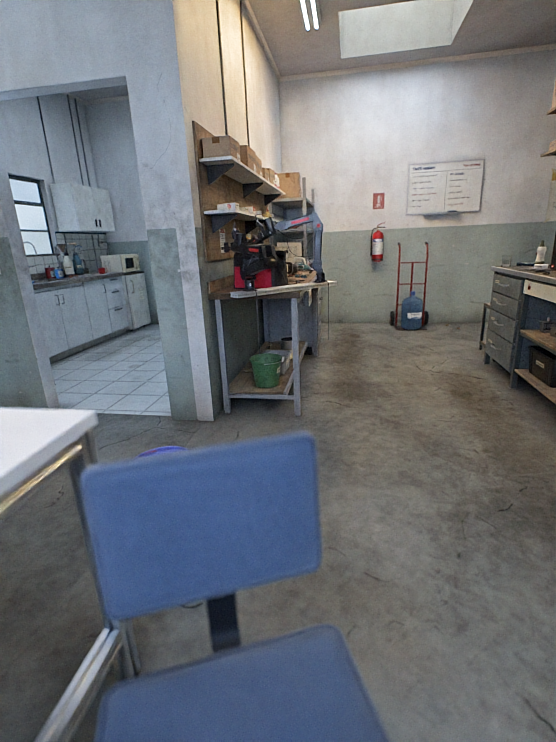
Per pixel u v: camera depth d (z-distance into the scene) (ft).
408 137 16.342
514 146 15.792
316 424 8.728
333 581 4.699
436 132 16.116
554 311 9.629
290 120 16.920
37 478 2.504
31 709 3.517
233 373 10.628
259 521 2.290
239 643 2.649
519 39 14.102
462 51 14.836
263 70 13.726
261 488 2.239
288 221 8.634
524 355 10.058
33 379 9.660
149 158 7.607
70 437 2.727
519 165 15.954
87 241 18.543
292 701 2.124
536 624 4.078
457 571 4.762
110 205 18.495
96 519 2.075
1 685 3.724
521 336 9.805
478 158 16.130
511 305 10.118
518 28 13.335
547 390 8.612
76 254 17.113
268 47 13.870
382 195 17.153
